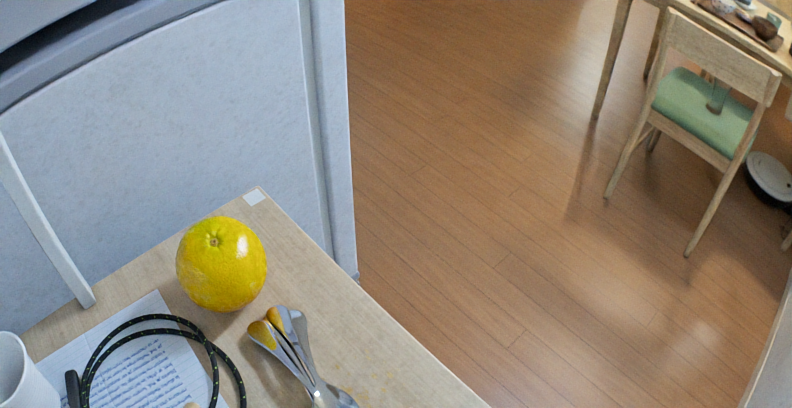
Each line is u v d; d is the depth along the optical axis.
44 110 0.350
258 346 0.390
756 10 1.564
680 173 1.845
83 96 0.375
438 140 1.928
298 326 0.398
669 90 1.462
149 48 0.401
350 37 2.506
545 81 2.260
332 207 0.740
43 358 0.359
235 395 0.358
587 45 2.563
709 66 1.151
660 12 2.087
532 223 1.644
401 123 1.998
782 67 1.216
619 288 1.460
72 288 0.376
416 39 2.498
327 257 0.455
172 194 0.516
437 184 1.762
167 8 0.389
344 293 0.428
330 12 0.528
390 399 0.362
